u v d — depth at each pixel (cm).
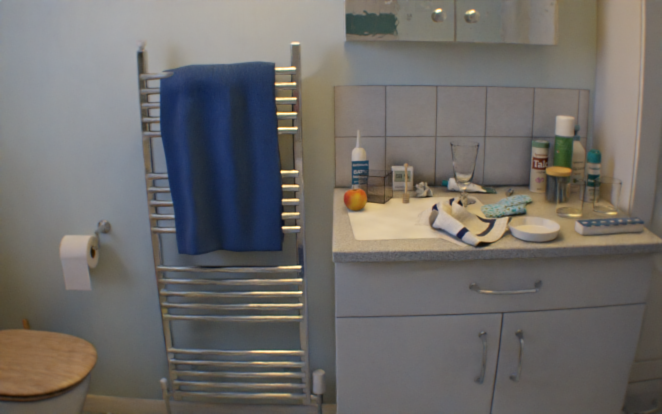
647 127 144.1
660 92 141.4
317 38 170.2
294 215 174.5
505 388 142.8
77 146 179.3
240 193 170.2
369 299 135.9
